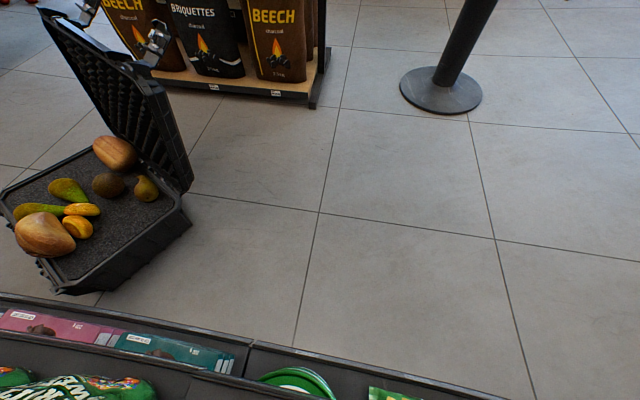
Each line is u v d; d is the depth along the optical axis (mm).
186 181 722
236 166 1028
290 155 1055
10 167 1043
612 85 1253
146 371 339
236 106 1238
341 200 929
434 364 652
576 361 657
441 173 989
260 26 982
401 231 857
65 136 1139
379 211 901
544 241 829
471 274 774
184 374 335
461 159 1026
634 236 836
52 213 692
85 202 756
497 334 687
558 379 637
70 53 710
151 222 731
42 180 822
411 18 1711
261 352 553
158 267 804
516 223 866
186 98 1281
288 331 699
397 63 1420
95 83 756
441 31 1604
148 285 774
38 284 786
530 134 1094
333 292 753
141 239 708
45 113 1224
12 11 1792
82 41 580
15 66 1437
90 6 653
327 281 771
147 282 779
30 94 1303
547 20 1621
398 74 1362
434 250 818
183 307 738
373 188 956
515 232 848
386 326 701
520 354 663
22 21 1718
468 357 660
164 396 324
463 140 1084
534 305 726
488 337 684
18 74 1396
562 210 890
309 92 1175
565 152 1034
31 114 1220
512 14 1686
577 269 780
